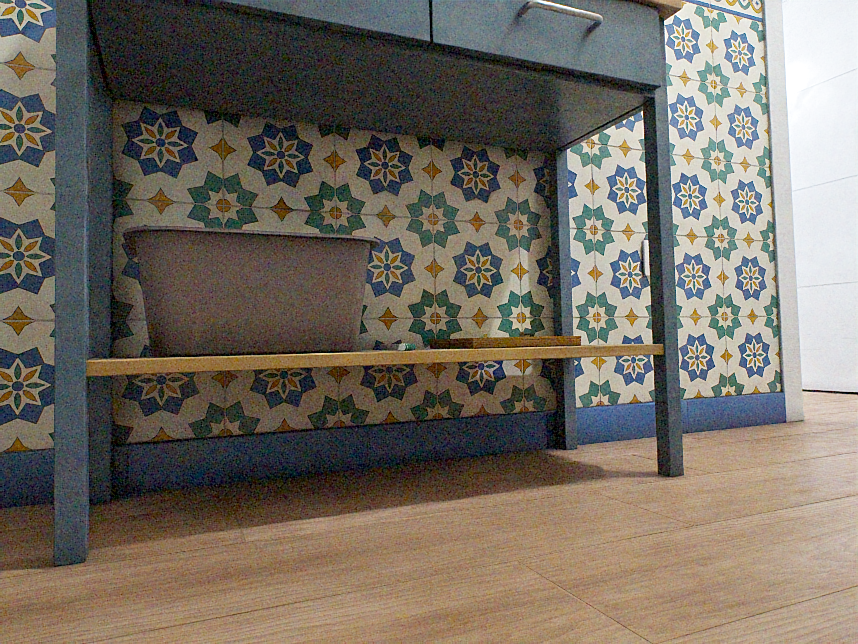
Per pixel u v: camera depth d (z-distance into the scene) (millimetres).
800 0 2433
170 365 696
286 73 888
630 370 1380
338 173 1128
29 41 940
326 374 1099
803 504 806
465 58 869
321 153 1117
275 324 793
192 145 1028
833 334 2318
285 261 793
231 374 1033
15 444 905
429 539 699
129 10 714
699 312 1475
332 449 1086
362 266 847
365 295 1136
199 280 753
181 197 1016
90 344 911
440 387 1188
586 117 1093
